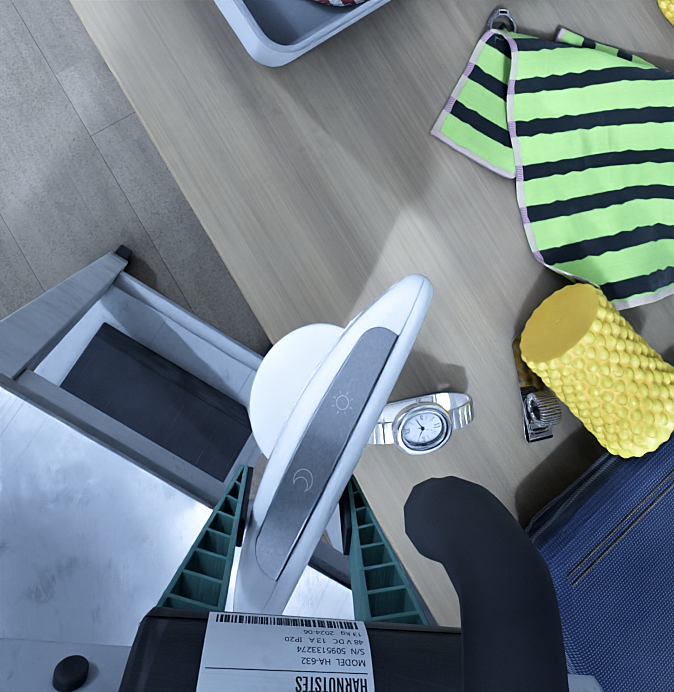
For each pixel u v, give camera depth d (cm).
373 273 37.1
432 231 38.7
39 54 116.9
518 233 40.2
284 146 37.5
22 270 108.1
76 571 34.1
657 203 42.8
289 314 35.3
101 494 35.2
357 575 17.9
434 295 37.8
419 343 36.9
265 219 36.2
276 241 36.1
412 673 10.1
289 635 10.5
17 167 111.5
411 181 39.1
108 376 80.3
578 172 41.5
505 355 38.1
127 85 35.9
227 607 35.6
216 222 35.4
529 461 37.0
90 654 11.7
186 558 17.4
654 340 41.0
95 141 116.0
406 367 36.4
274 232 36.2
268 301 35.2
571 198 41.5
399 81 40.4
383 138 39.2
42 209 111.1
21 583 33.4
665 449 35.2
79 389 79.2
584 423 35.5
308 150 37.8
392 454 35.1
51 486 34.7
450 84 41.3
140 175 116.7
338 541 52.6
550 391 36.7
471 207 39.7
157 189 116.9
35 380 38.9
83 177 114.0
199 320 95.8
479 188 40.2
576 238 41.1
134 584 34.7
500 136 41.1
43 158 113.0
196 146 36.1
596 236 41.4
